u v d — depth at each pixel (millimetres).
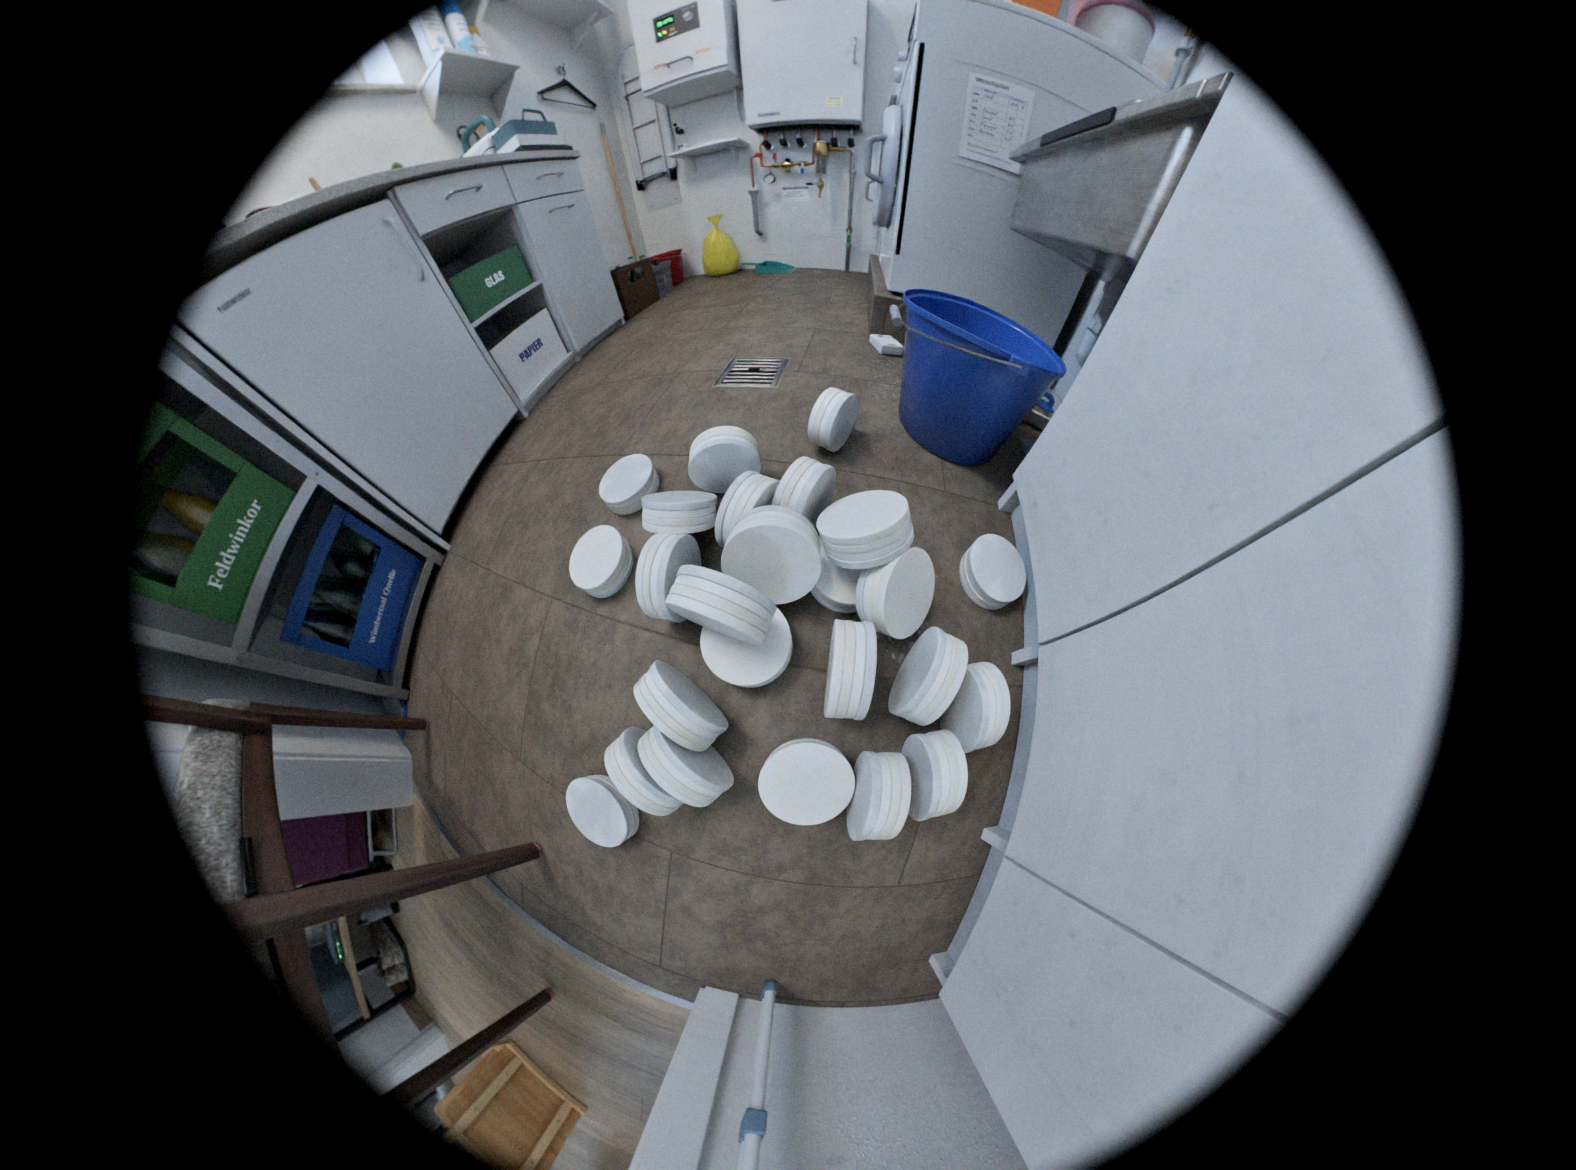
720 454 382
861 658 259
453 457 404
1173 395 67
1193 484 68
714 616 240
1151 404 93
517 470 534
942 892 205
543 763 282
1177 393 63
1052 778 168
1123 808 73
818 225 931
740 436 383
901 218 334
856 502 343
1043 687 239
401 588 306
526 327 477
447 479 402
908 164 184
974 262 381
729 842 260
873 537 283
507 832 206
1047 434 269
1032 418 532
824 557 368
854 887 226
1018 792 241
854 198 715
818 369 603
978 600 368
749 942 178
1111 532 168
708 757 276
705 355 660
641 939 158
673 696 245
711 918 198
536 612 382
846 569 361
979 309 348
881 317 620
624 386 628
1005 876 143
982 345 248
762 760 309
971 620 369
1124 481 146
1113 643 151
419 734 237
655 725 235
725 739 319
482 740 276
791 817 249
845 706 256
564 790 268
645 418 552
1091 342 256
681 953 154
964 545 415
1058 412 238
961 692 276
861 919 197
